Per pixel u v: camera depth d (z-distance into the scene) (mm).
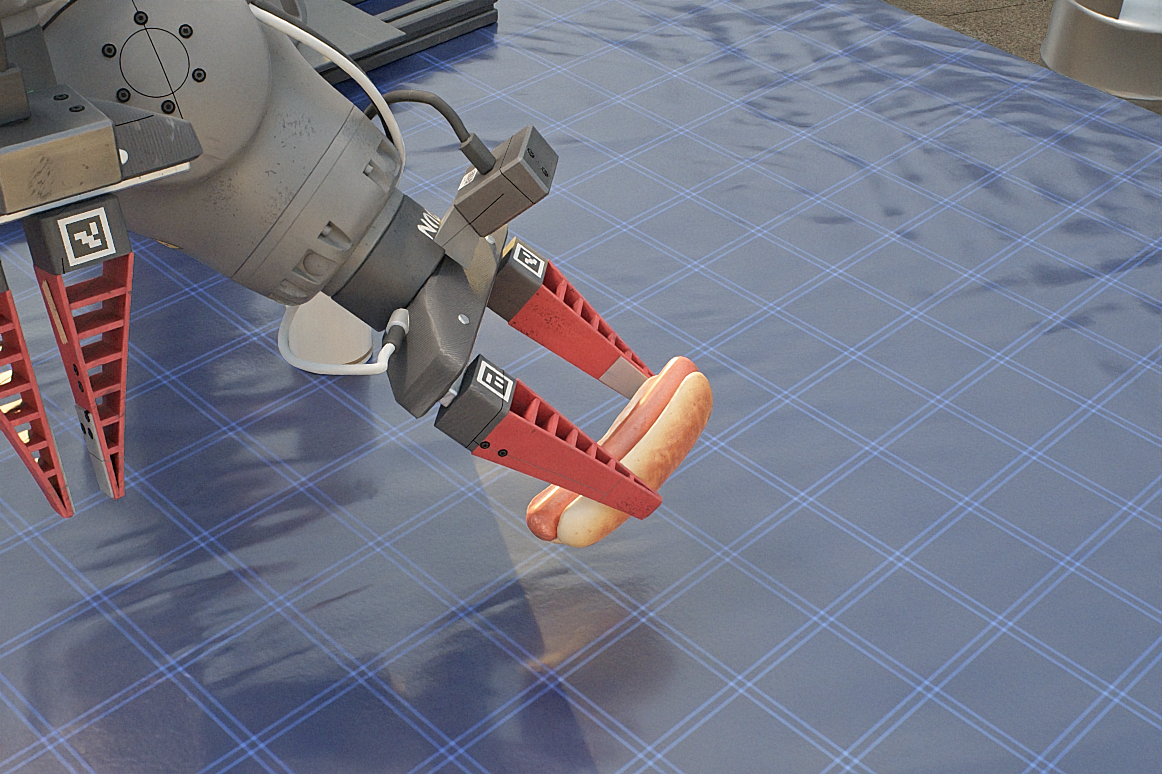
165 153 636
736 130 1311
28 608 873
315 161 767
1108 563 934
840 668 863
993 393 1055
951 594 910
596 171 1253
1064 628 893
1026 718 841
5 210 539
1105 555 939
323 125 773
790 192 1240
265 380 1035
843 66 1407
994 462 1001
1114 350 1097
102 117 549
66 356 656
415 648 862
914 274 1159
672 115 1327
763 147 1292
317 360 1035
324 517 938
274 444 987
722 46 1427
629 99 1345
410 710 829
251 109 727
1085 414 1041
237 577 898
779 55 1418
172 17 702
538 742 816
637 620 885
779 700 844
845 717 837
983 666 868
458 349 773
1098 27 2327
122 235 640
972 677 862
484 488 963
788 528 947
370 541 924
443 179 1234
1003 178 1269
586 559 920
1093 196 1253
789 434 1014
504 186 778
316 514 940
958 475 990
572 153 1272
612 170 1255
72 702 824
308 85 779
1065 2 2369
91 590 886
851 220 1212
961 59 1427
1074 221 1224
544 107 1328
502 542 928
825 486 977
